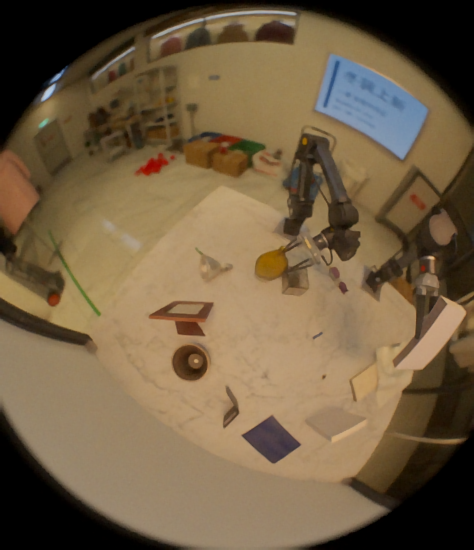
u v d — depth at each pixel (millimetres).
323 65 676
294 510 125
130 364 484
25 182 434
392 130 922
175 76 1329
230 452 386
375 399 468
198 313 435
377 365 513
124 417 301
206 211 781
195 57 938
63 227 1618
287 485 274
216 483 221
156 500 81
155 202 1815
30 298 791
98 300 1282
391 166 1360
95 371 385
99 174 2174
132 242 1564
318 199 2048
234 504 145
